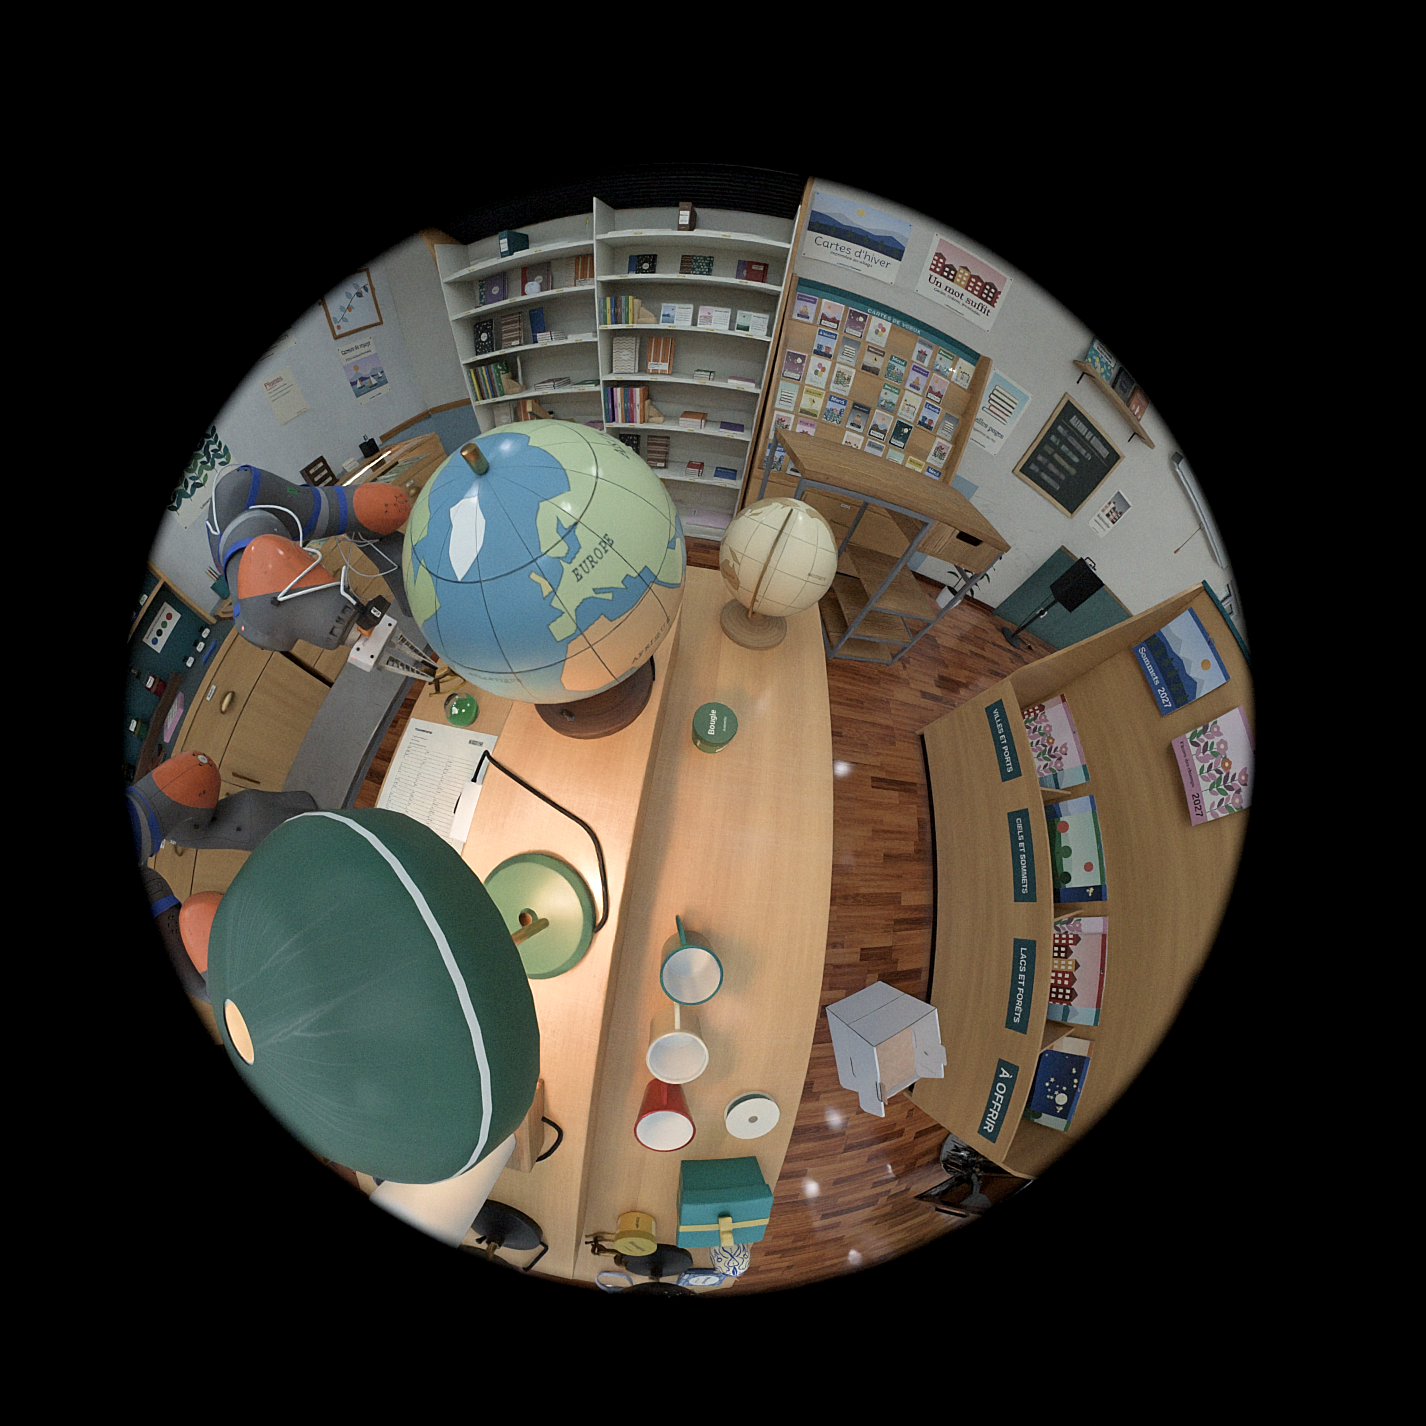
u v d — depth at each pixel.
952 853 1.104
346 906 0.058
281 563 0.184
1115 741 0.585
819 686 0.616
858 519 1.265
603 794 0.366
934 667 1.761
